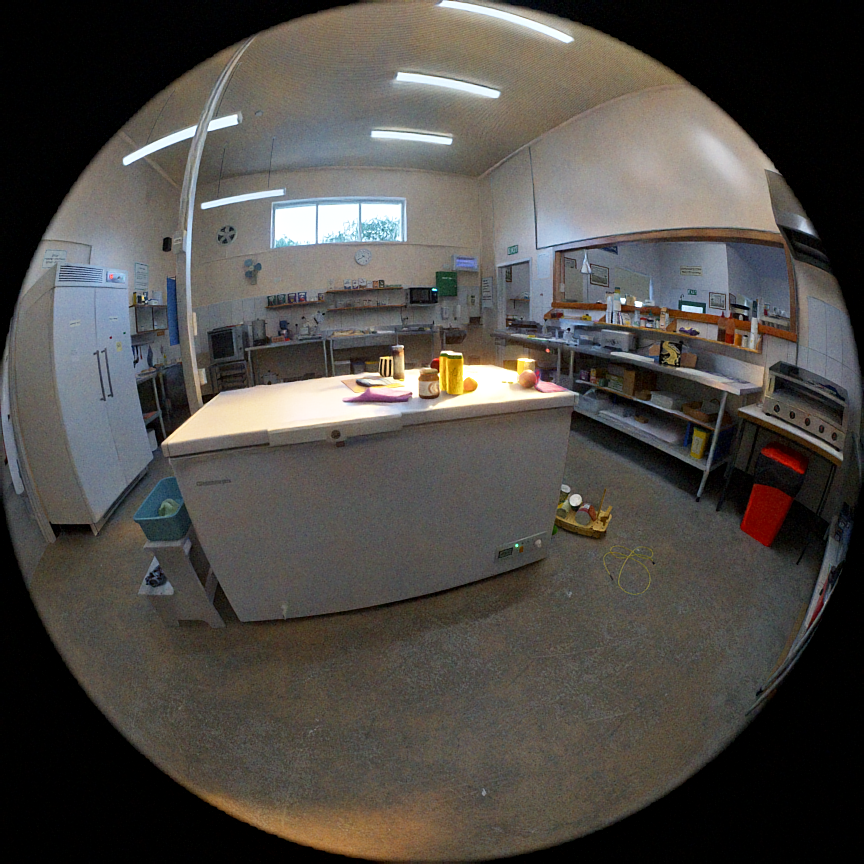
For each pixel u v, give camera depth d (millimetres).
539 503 1367
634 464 2515
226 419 996
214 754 483
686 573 1262
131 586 1122
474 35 1196
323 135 3168
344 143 3524
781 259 3727
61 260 1072
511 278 6070
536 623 1177
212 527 936
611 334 2991
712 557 1309
